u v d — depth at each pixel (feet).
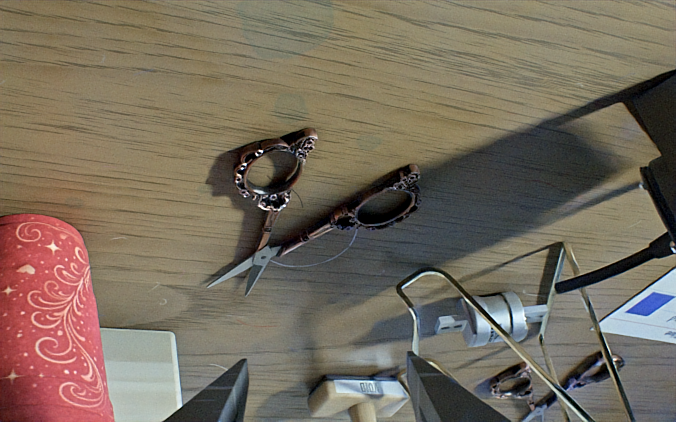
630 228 1.654
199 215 1.355
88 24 1.030
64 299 1.196
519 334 1.698
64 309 1.185
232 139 1.234
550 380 1.477
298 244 1.441
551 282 1.750
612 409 2.398
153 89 1.130
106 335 1.541
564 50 1.231
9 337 1.126
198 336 1.643
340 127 1.261
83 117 1.144
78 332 1.180
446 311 1.766
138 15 1.034
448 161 1.376
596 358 2.086
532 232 1.594
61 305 1.186
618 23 1.211
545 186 1.486
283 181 1.331
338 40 1.128
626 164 1.484
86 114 1.141
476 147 1.363
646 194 1.571
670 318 1.998
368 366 1.890
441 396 0.840
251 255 1.458
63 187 1.242
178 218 1.350
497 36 1.181
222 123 1.205
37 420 1.052
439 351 1.903
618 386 1.466
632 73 1.300
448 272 1.646
